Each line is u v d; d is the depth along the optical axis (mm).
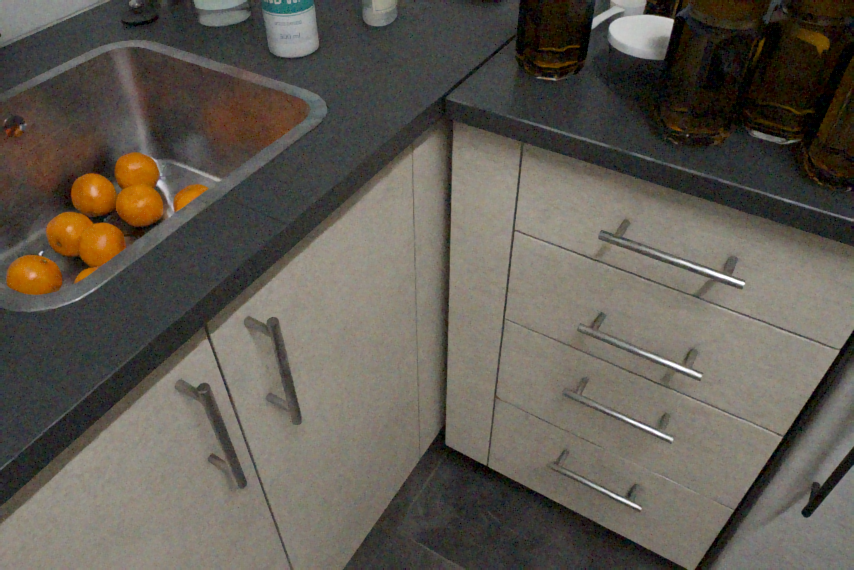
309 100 807
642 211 792
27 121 845
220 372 677
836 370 842
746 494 1100
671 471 1056
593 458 1145
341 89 830
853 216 651
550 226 880
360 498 1146
